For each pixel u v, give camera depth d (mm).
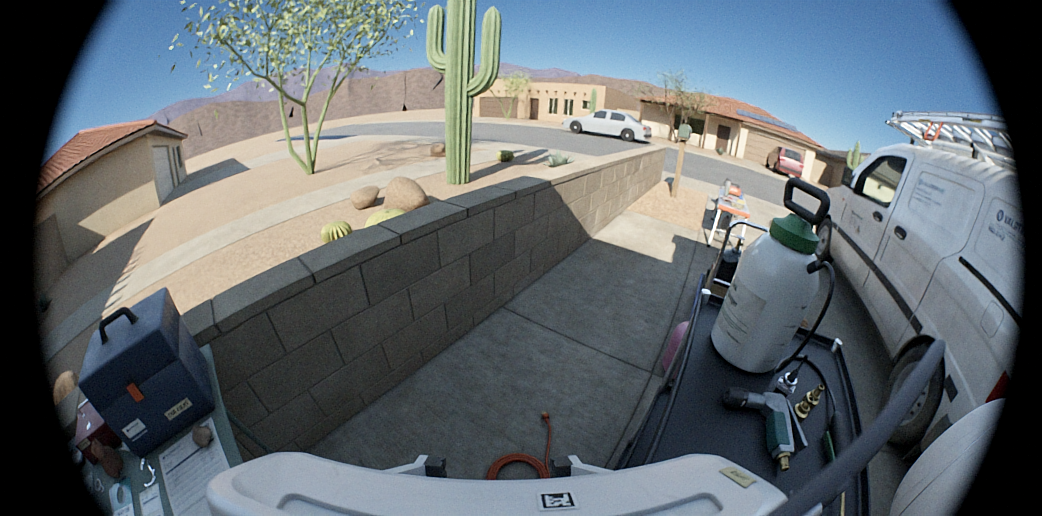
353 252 1030
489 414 1295
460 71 3789
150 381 237
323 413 1034
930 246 730
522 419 1281
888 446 673
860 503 159
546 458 1090
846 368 408
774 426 330
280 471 70
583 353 1678
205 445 296
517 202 1826
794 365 470
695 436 368
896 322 1018
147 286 1571
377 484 85
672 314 2012
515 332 1813
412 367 1471
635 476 98
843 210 2276
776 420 336
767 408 369
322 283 933
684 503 73
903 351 885
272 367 799
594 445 1162
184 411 309
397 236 1170
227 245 2575
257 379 745
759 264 422
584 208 2750
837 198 2476
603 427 1246
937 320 568
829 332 1731
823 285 2435
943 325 501
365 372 1203
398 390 1356
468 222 1519
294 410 897
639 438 706
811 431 323
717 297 669
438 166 5910
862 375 1245
